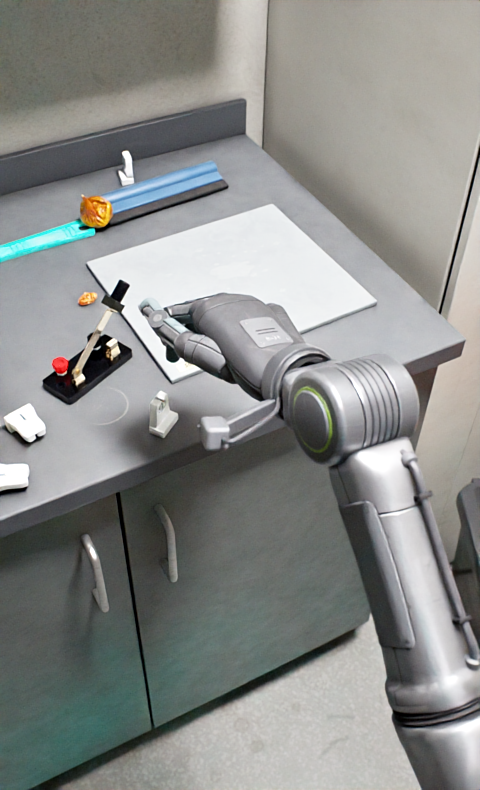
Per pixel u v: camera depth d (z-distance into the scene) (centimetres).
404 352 99.4
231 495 103.0
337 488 59.5
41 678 110.6
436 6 92.0
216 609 121.7
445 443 134.9
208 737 148.7
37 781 132.3
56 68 115.9
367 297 105.5
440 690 54.2
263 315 71.5
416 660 55.3
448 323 103.3
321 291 106.3
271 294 105.7
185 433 89.8
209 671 135.4
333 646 161.7
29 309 104.5
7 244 113.1
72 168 126.1
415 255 112.2
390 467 56.7
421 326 102.8
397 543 56.1
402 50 100.1
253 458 99.9
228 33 125.2
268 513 110.4
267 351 67.3
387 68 103.9
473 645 55.0
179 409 92.4
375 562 57.2
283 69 127.3
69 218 119.0
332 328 102.4
